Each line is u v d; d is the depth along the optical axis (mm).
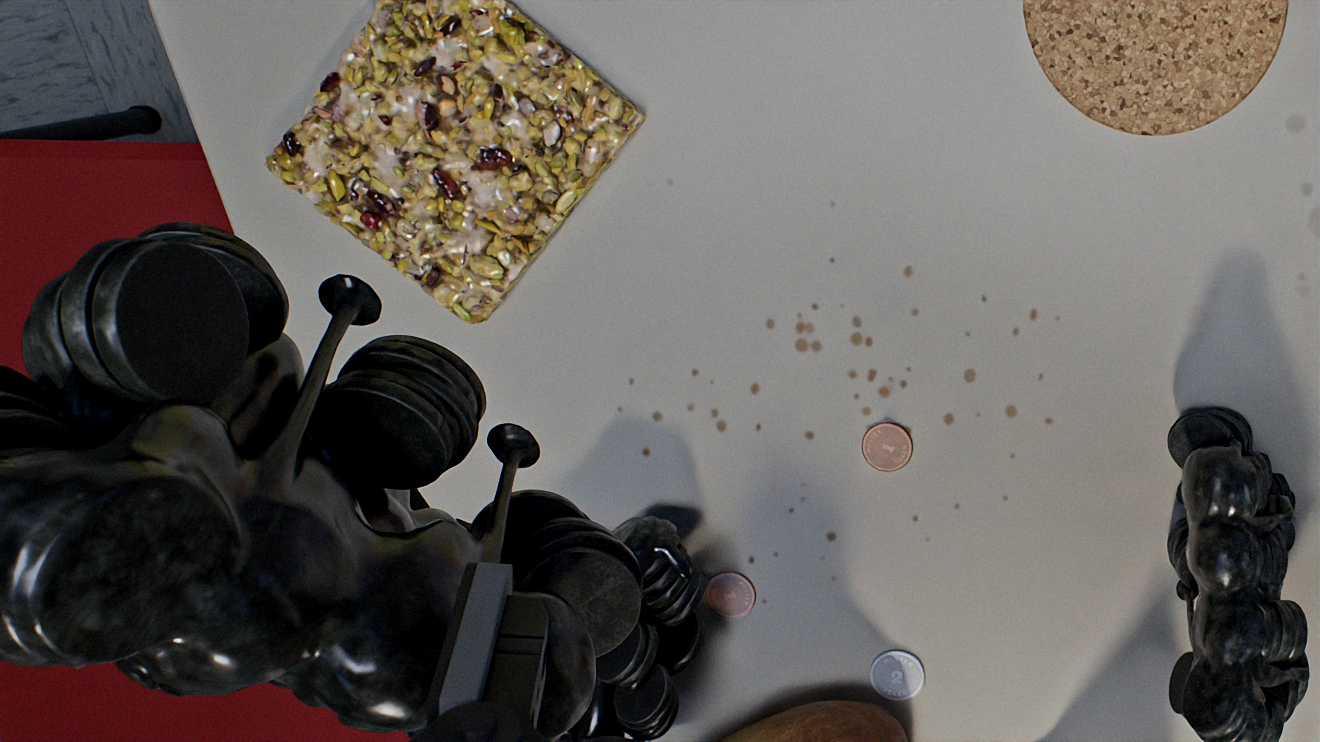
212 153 507
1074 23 496
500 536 256
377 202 504
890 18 499
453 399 255
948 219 520
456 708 191
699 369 534
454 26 488
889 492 550
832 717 538
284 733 888
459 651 202
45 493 171
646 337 530
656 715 520
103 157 785
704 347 532
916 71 505
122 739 887
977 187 517
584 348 531
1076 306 531
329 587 212
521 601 221
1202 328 534
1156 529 557
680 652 535
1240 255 527
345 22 495
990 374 537
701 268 523
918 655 570
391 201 506
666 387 536
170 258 202
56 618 174
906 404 540
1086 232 523
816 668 571
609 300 526
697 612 562
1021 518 554
